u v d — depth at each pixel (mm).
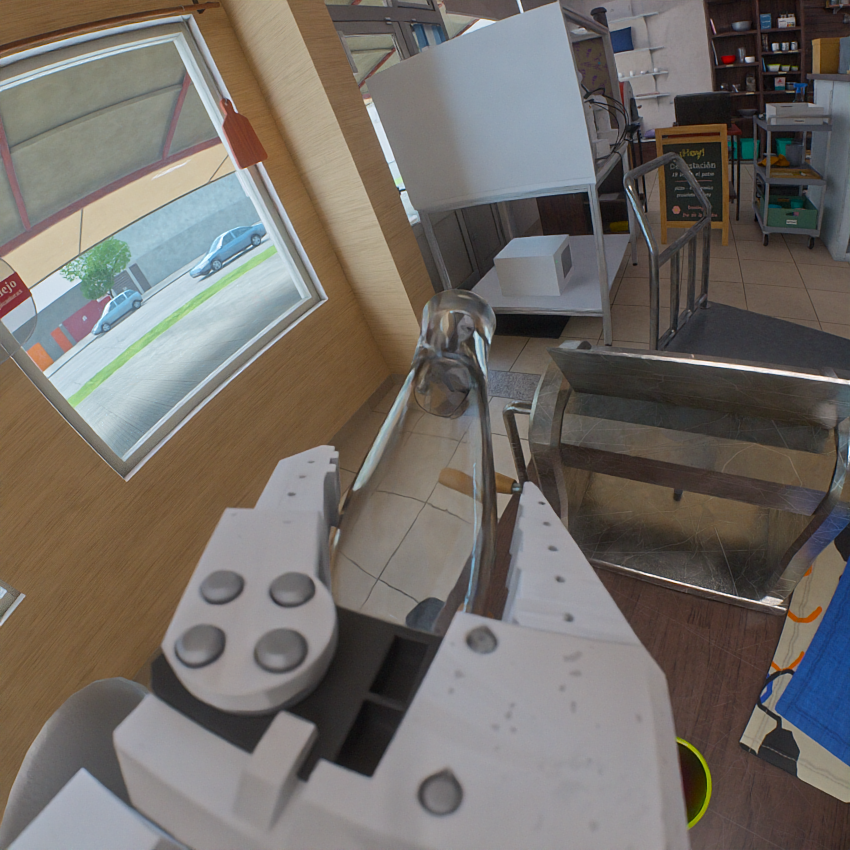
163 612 1336
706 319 1369
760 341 1176
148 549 1278
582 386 214
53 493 986
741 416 171
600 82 1769
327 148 1369
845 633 164
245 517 62
